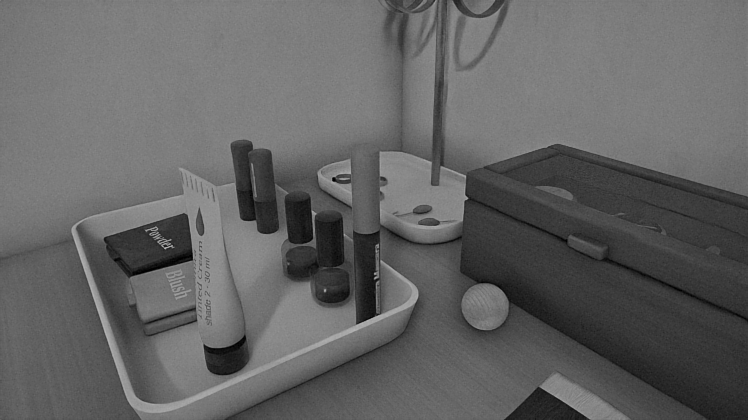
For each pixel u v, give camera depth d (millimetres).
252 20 489
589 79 427
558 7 433
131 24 430
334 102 575
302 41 527
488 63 509
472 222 364
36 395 282
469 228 368
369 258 298
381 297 346
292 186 551
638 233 270
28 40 392
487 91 519
